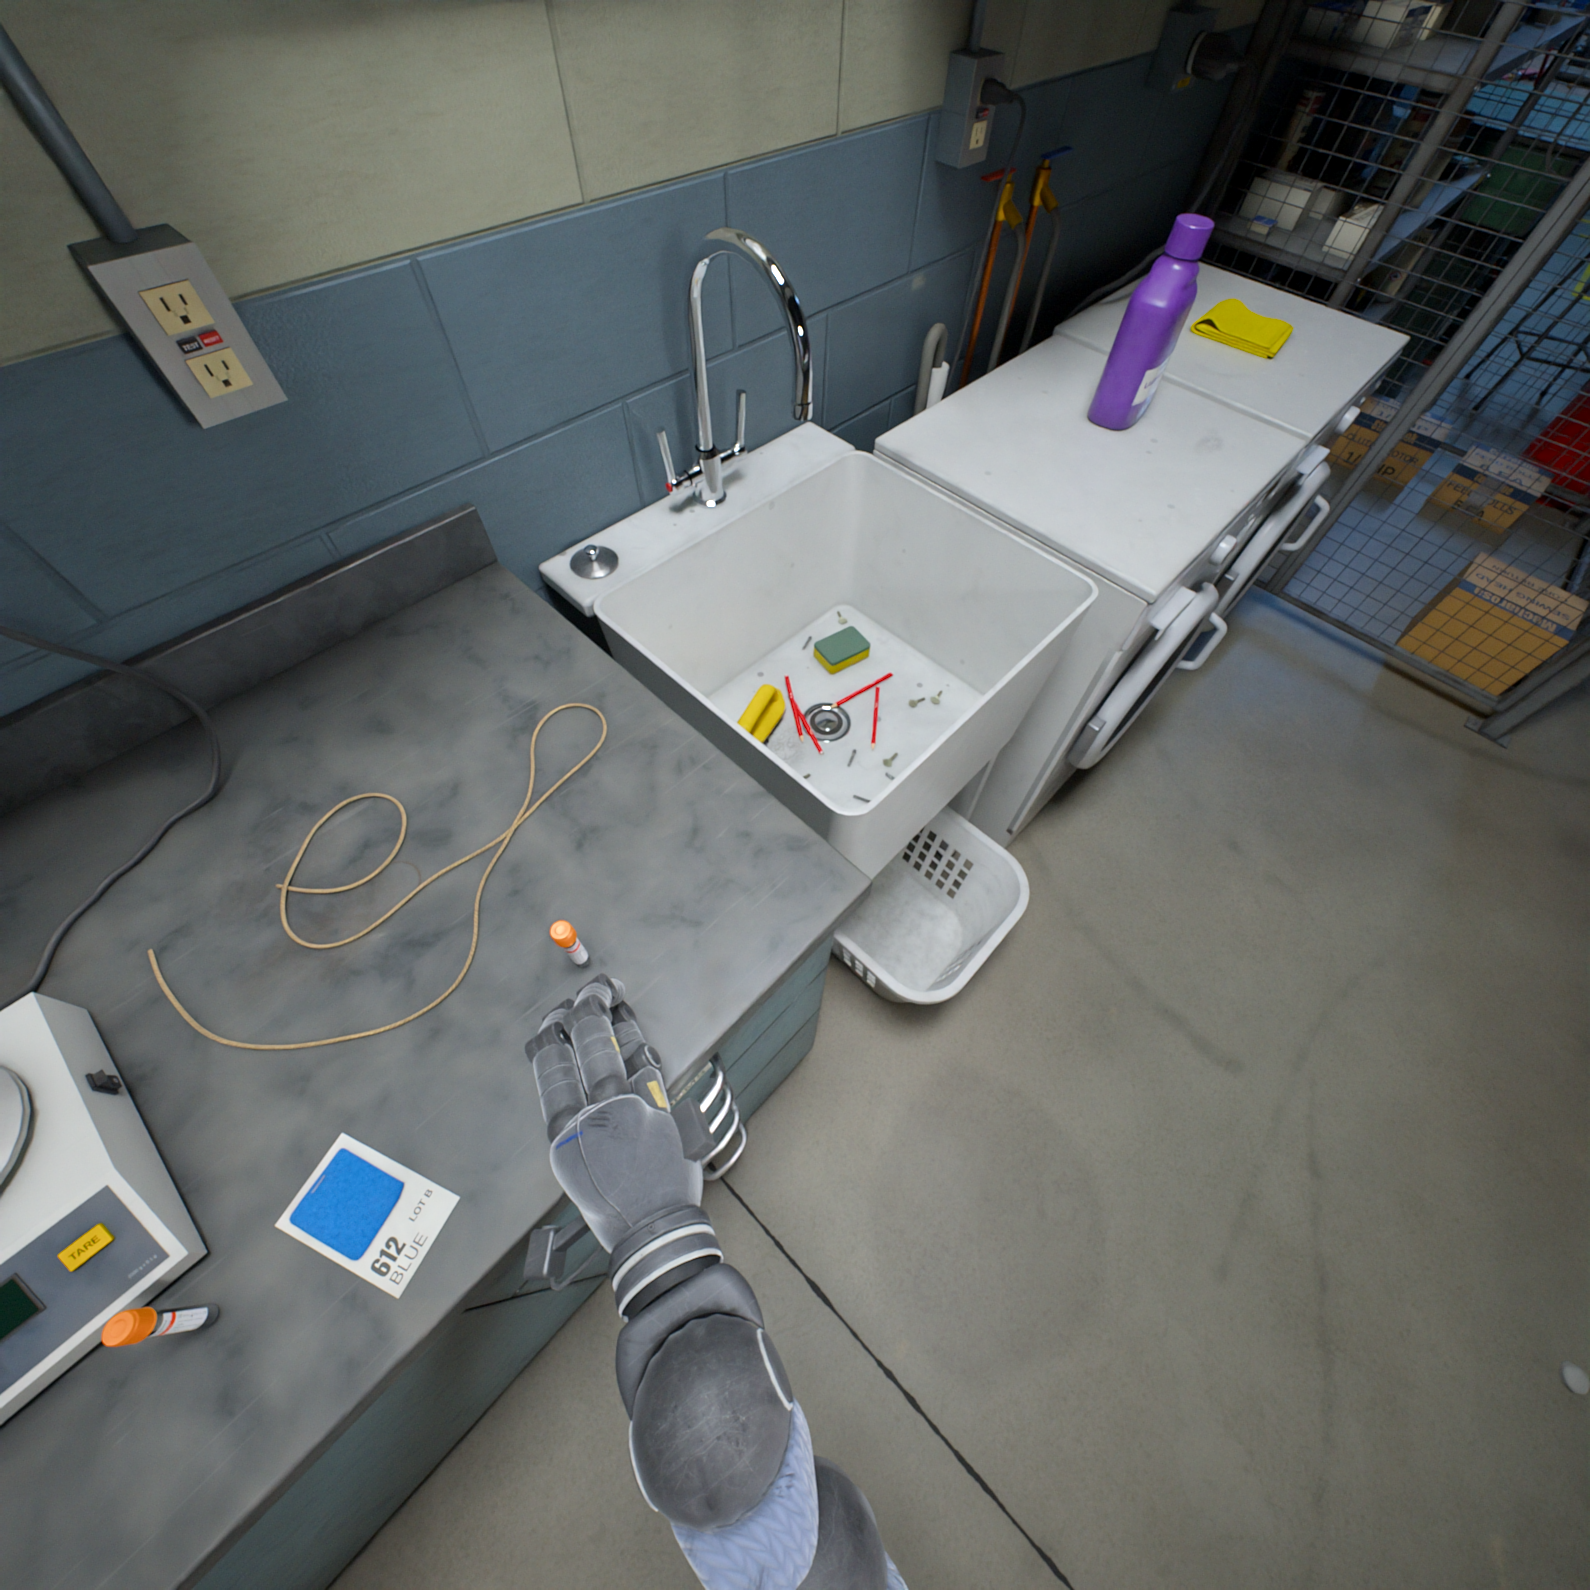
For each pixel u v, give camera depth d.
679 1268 0.358
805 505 1.125
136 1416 0.431
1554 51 3.166
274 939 0.601
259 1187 0.500
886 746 1.190
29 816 0.654
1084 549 1.040
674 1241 0.366
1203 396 1.341
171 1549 0.401
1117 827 1.770
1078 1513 1.069
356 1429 0.576
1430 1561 1.059
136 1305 0.449
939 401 1.350
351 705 0.746
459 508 0.816
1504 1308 1.242
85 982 0.573
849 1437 1.104
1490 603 1.939
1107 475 1.153
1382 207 1.739
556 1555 1.017
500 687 0.770
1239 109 1.589
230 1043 0.549
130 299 0.498
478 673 0.780
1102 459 1.179
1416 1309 1.235
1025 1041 1.461
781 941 0.623
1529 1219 1.323
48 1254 0.435
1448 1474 1.115
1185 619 1.249
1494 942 1.643
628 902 0.636
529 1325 0.875
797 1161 1.316
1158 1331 1.199
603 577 0.938
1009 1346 1.178
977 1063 1.432
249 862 0.640
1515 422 3.050
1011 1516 1.063
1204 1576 1.038
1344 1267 1.265
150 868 0.632
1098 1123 1.379
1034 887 1.663
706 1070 0.746
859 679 1.273
